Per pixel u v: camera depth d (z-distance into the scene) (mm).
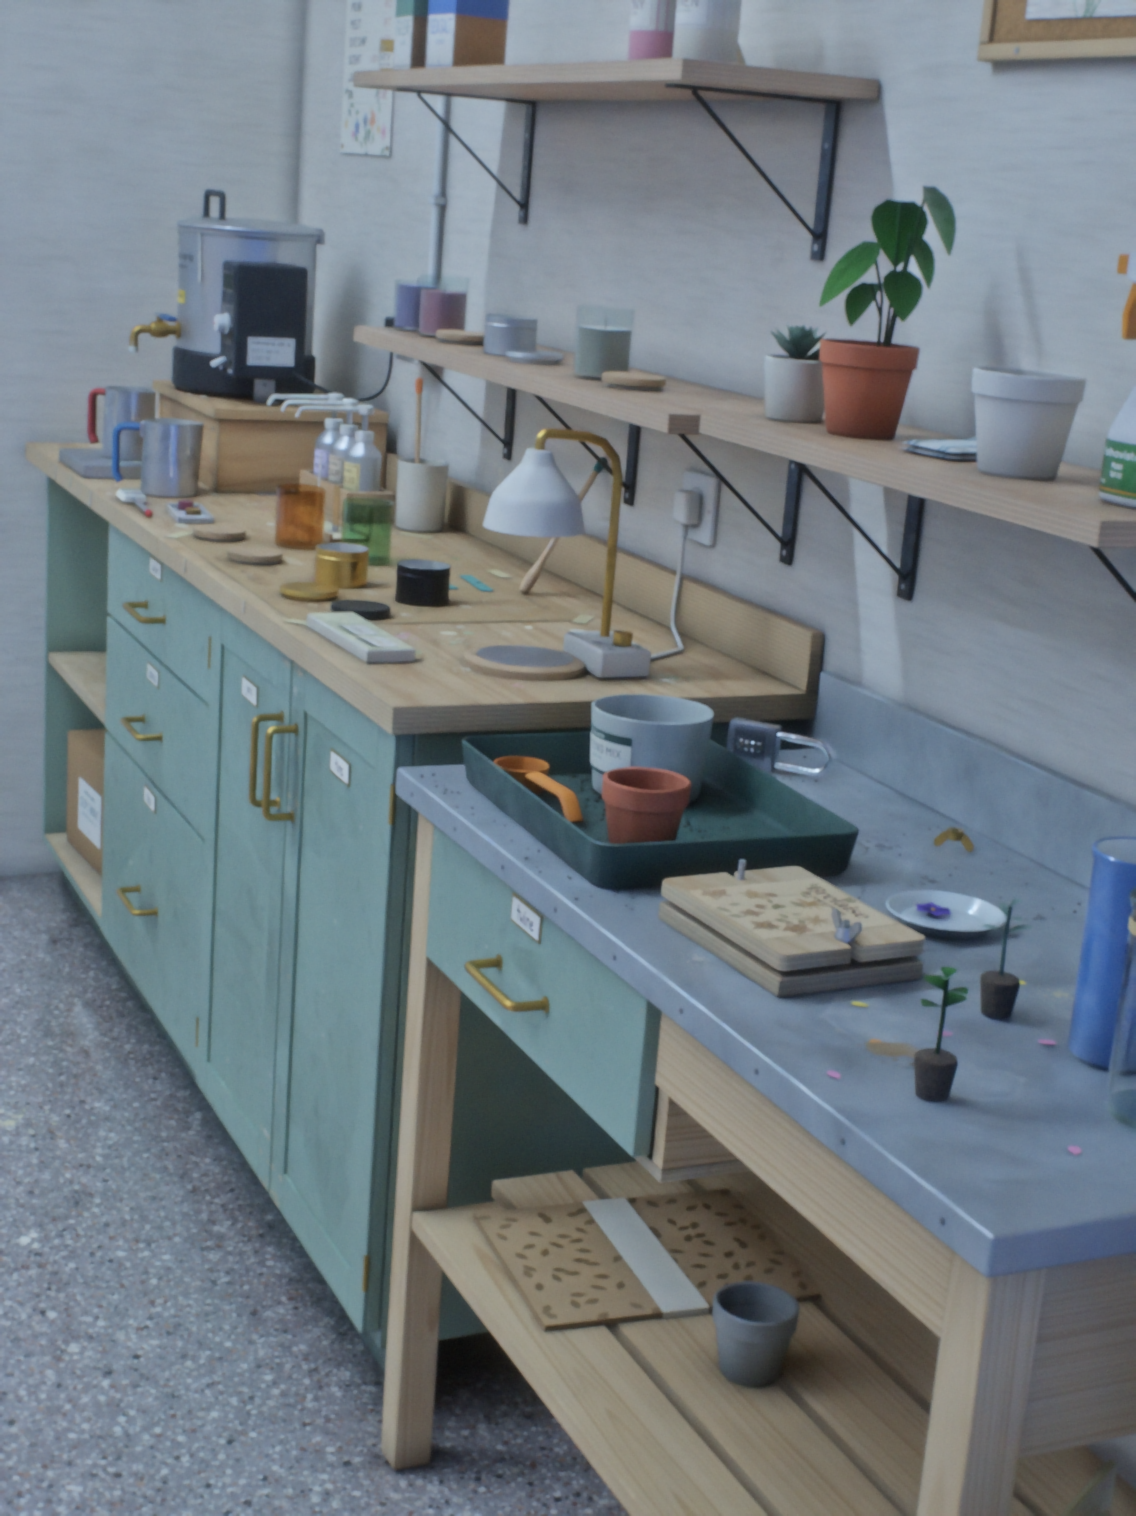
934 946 1808
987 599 2145
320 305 3998
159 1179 3019
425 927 2221
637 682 2419
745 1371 2005
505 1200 2353
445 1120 2289
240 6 3954
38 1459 2355
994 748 2122
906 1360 2081
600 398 2427
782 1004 1650
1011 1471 1392
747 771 2169
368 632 2489
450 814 2089
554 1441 2465
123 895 3314
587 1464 2426
